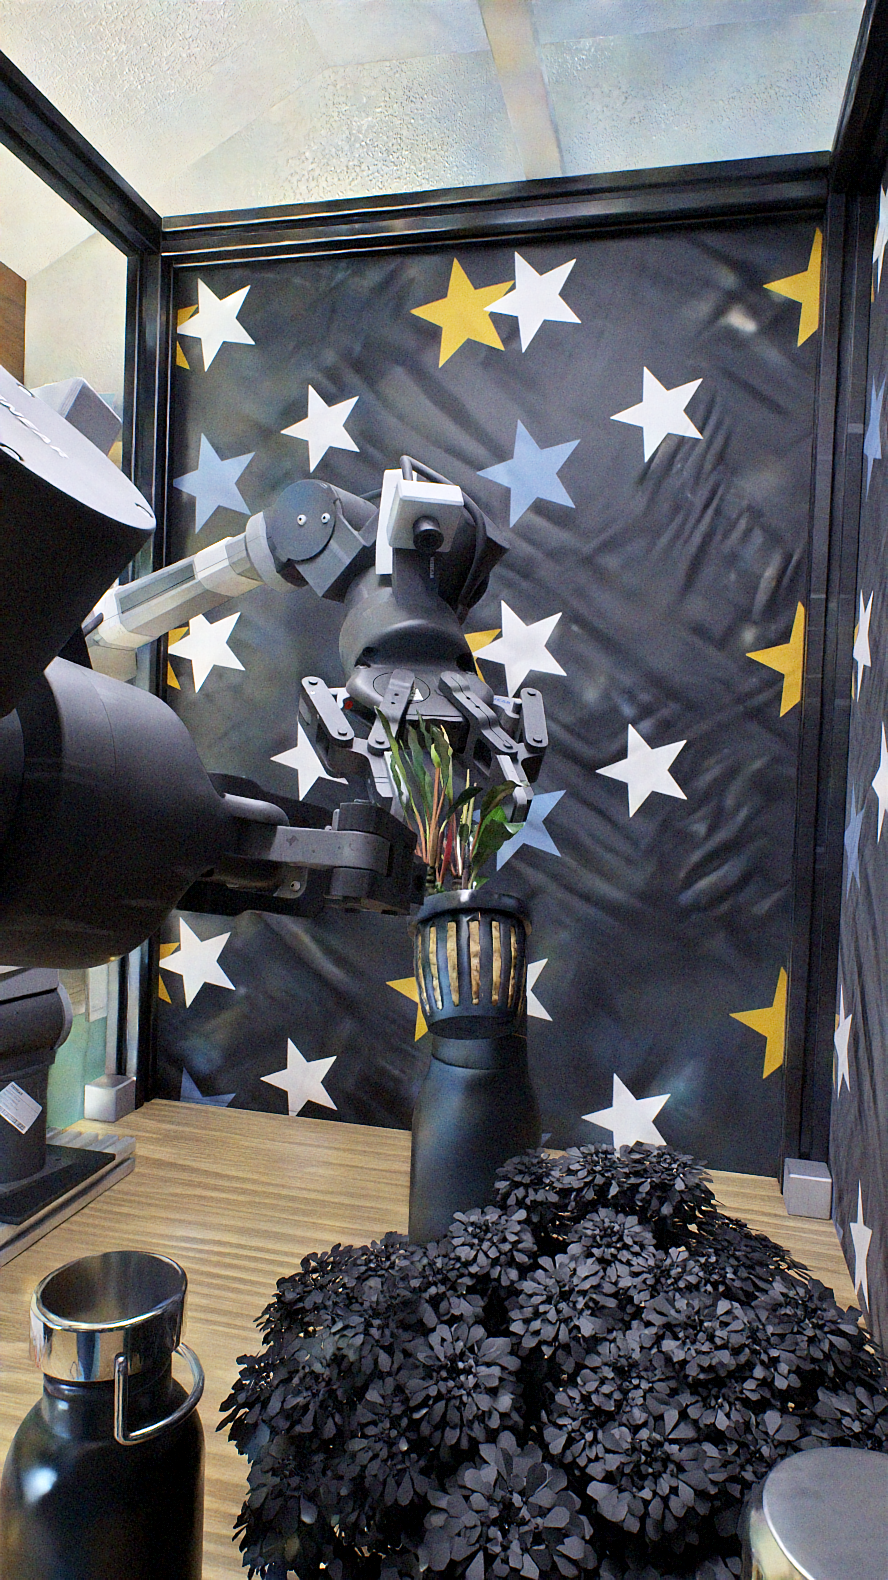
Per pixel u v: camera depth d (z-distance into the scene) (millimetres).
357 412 1028
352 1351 315
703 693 953
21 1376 610
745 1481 275
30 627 173
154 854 230
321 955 1050
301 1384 333
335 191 1632
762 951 946
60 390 234
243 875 255
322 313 1035
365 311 1024
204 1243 782
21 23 1322
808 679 893
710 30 1506
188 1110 1067
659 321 955
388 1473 284
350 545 620
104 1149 892
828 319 883
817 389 910
